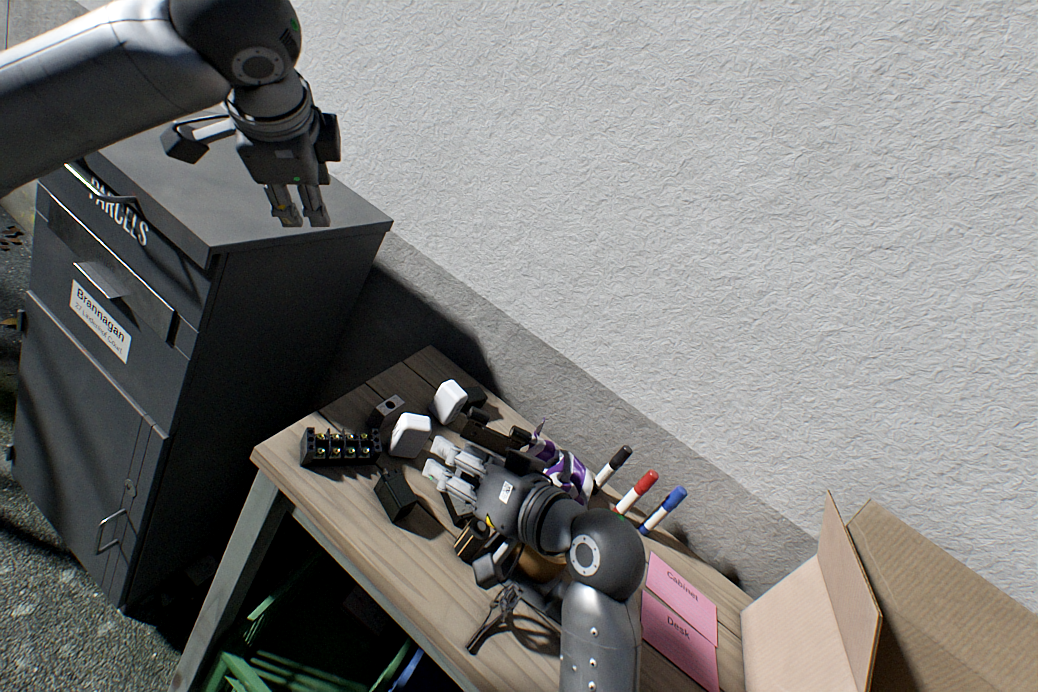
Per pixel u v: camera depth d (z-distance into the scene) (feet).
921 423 2.188
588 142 2.593
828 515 2.088
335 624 3.364
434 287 3.217
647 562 2.428
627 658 1.136
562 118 2.629
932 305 2.089
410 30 2.927
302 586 3.305
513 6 2.627
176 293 2.059
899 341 2.164
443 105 2.928
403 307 3.365
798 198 2.227
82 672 2.816
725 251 2.404
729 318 2.456
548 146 2.693
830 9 2.046
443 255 3.137
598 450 2.922
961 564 2.035
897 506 2.292
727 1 2.199
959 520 2.196
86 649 2.904
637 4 2.362
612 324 2.731
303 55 3.320
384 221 2.781
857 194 2.128
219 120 2.902
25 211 5.489
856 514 2.179
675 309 2.564
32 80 0.797
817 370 2.328
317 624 3.310
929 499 2.231
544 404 3.023
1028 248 1.922
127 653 2.976
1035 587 2.122
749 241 2.349
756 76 2.206
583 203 2.669
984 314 2.019
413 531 1.923
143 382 2.319
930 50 1.935
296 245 2.253
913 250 2.081
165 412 2.285
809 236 2.237
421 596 1.714
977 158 1.936
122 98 0.847
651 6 2.337
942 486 2.199
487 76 2.770
